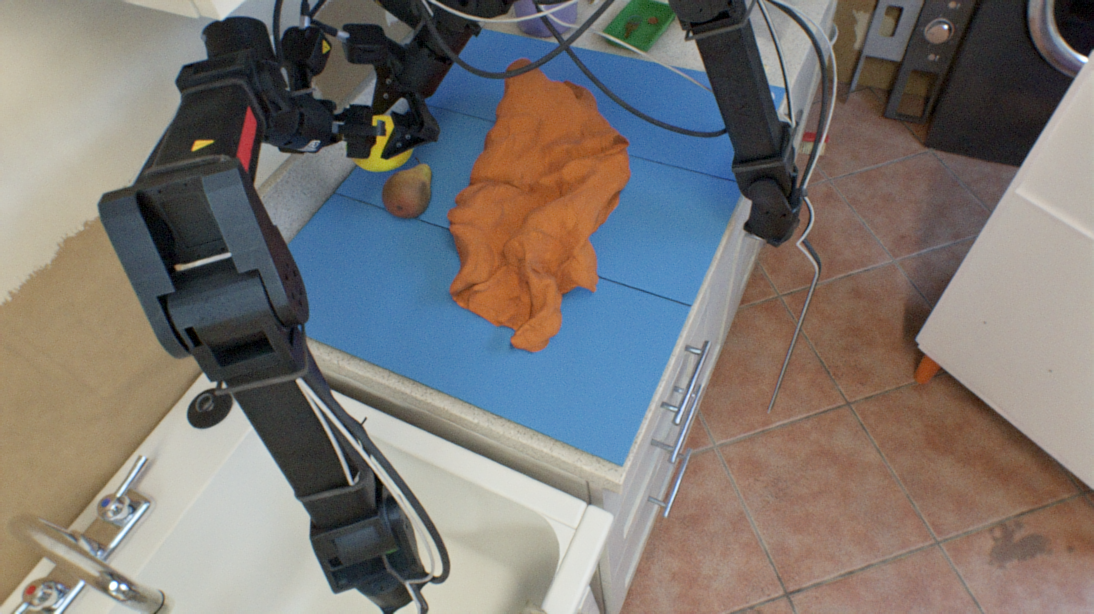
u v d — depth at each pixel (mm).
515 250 854
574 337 848
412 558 626
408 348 862
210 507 847
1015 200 1241
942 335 1560
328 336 886
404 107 1159
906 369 1771
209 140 473
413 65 825
